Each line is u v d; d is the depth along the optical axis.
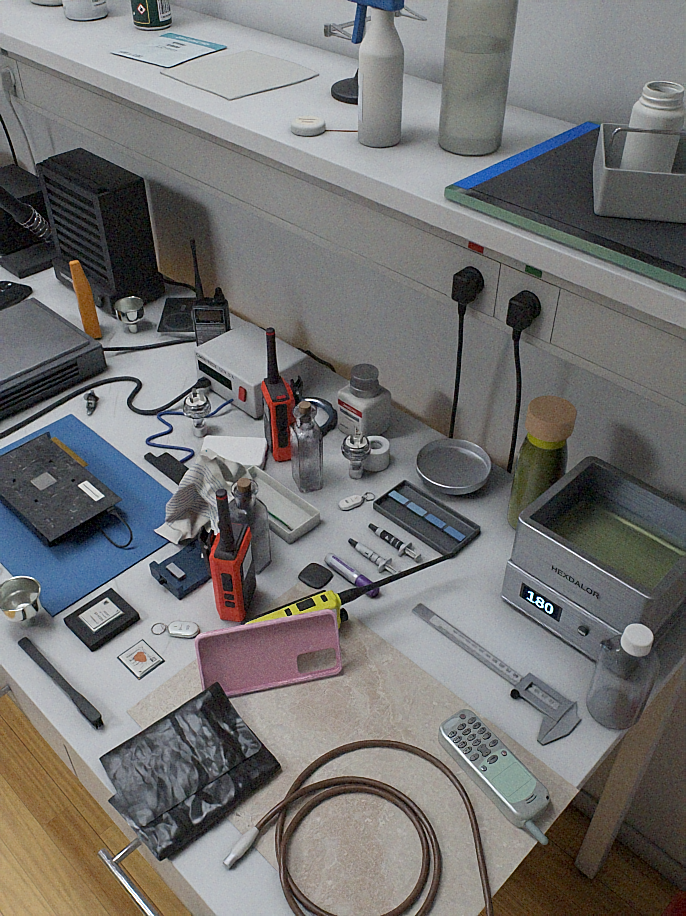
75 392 1.410
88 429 1.343
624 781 1.347
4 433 1.330
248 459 1.272
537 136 0.970
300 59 1.184
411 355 1.399
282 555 1.147
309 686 0.991
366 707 0.970
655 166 0.807
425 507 1.213
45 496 1.178
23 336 1.435
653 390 1.026
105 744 0.935
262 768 0.898
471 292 1.132
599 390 1.160
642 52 0.908
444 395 1.388
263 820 0.858
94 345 1.428
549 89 1.004
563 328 1.077
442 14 1.058
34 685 0.992
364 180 0.892
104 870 1.580
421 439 1.332
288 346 1.401
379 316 1.410
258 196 1.387
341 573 1.112
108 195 1.458
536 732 0.948
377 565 1.134
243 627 0.962
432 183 0.871
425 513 1.193
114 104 1.558
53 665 1.013
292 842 0.853
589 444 1.219
